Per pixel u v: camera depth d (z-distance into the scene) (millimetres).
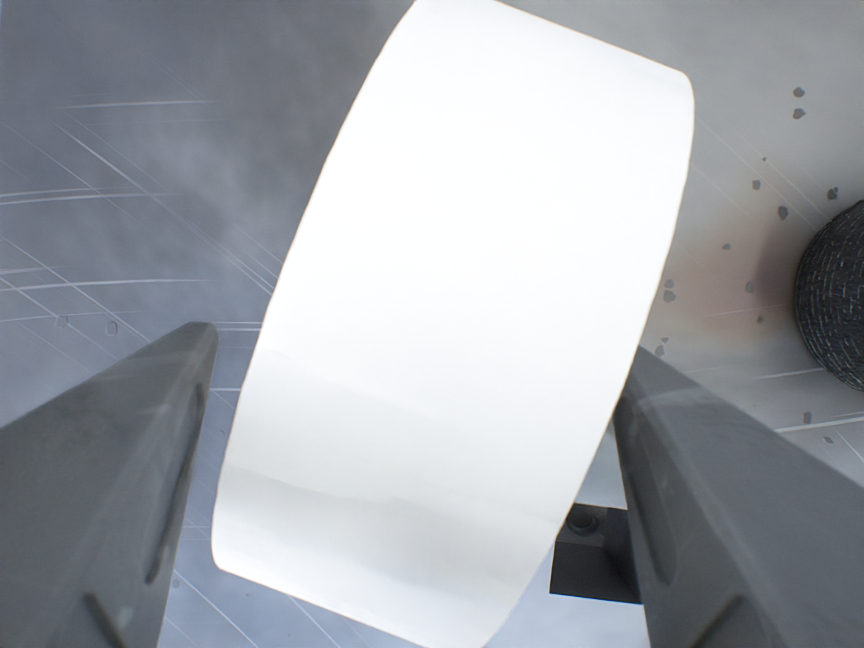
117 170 183
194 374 83
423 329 74
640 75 92
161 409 74
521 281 74
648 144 82
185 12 182
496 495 76
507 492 76
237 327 183
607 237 76
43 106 183
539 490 76
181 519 80
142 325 184
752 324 182
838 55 181
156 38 182
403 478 77
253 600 185
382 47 182
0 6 998
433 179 75
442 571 82
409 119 77
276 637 185
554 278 74
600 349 74
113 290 183
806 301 174
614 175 78
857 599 57
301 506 81
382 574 85
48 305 184
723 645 64
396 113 77
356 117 76
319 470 78
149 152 183
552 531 77
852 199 182
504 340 74
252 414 77
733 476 71
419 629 94
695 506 69
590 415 74
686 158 82
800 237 182
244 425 78
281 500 81
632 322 74
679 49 181
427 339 74
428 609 88
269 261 183
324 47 182
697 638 67
